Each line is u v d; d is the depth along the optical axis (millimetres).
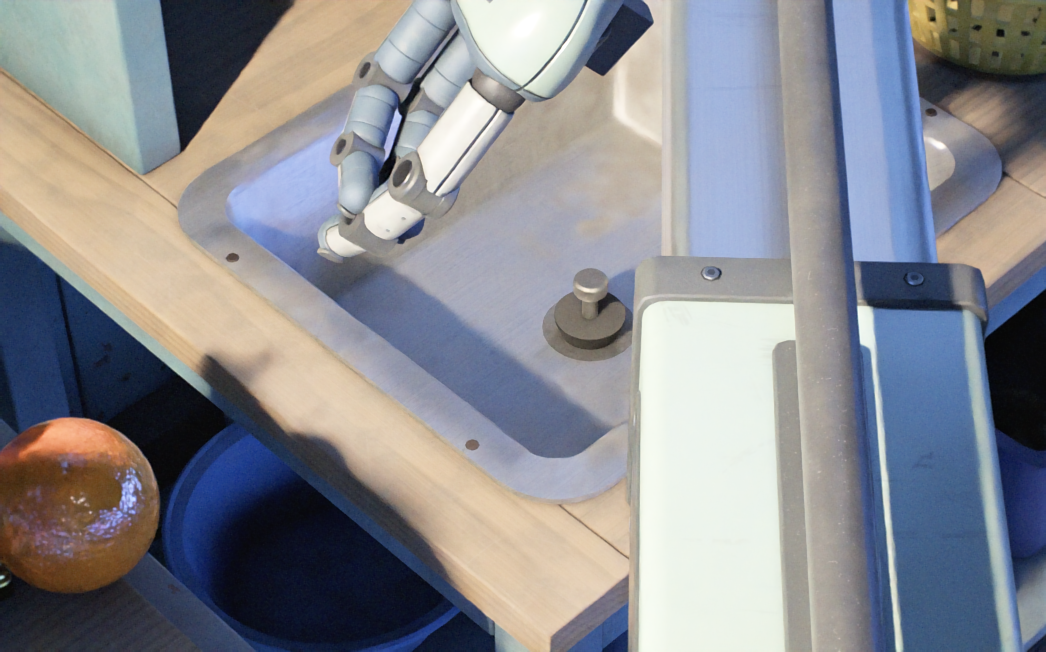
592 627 1178
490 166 1532
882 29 664
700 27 665
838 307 537
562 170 1567
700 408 554
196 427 2037
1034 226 1354
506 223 1530
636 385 602
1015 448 1780
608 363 1441
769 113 639
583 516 1201
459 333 1459
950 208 1358
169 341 1311
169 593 1061
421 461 1228
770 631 509
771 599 515
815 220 557
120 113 1360
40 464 996
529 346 1451
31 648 1019
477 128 873
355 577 1853
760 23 666
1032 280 1414
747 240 604
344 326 1292
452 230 1525
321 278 1461
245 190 1376
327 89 1443
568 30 852
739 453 545
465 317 1469
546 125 1555
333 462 1230
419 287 1488
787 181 576
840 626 475
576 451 1390
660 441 548
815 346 529
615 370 1436
